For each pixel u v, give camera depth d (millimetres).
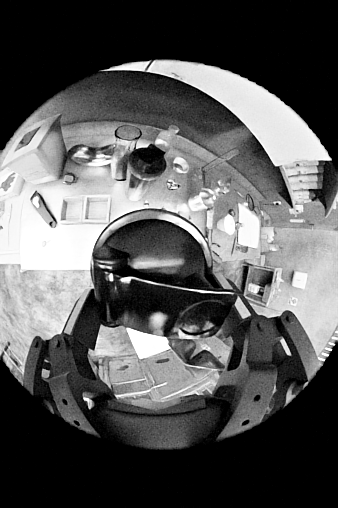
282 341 1155
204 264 71
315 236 796
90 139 252
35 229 230
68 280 987
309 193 214
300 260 1179
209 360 250
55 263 284
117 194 352
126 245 55
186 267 58
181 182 449
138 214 60
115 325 51
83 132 212
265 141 99
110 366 1082
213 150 401
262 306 1972
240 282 2371
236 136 255
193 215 492
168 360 1354
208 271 76
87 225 324
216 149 387
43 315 806
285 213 886
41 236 247
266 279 1973
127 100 124
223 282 58
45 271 842
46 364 510
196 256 64
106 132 262
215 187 538
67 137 193
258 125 68
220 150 387
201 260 67
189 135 326
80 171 276
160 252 54
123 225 61
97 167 301
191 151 428
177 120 243
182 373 1084
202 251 73
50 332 834
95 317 58
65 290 972
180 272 56
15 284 574
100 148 258
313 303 717
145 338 486
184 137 344
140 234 56
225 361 1172
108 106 130
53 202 252
